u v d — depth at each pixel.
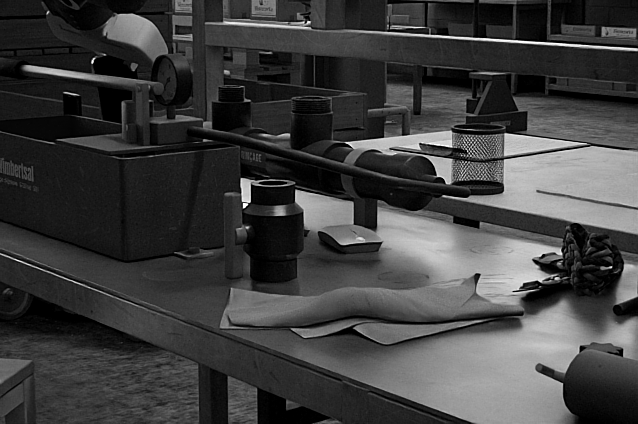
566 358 1.272
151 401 3.877
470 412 1.121
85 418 3.732
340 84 7.600
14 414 1.628
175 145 1.719
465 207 1.988
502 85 9.082
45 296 1.664
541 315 1.425
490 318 1.403
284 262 1.568
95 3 1.885
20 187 1.861
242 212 1.574
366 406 1.200
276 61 8.596
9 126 2.034
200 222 1.724
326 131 1.937
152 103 1.762
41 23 5.501
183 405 3.843
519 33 12.613
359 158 1.852
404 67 14.712
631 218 1.848
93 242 1.718
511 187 2.096
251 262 1.586
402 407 1.162
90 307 1.577
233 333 1.356
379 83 7.429
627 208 1.922
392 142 2.601
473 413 1.119
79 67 5.645
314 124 1.926
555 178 2.181
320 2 2.066
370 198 1.872
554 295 1.509
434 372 1.230
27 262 1.697
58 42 5.562
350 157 1.858
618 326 1.383
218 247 1.752
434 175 1.805
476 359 1.269
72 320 4.738
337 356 1.279
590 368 1.079
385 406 1.180
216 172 1.729
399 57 1.943
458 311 1.392
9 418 1.631
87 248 1.734
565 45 1.714
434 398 1.157
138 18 2.048
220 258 1.693
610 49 1.648
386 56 1.964
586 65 1.678
